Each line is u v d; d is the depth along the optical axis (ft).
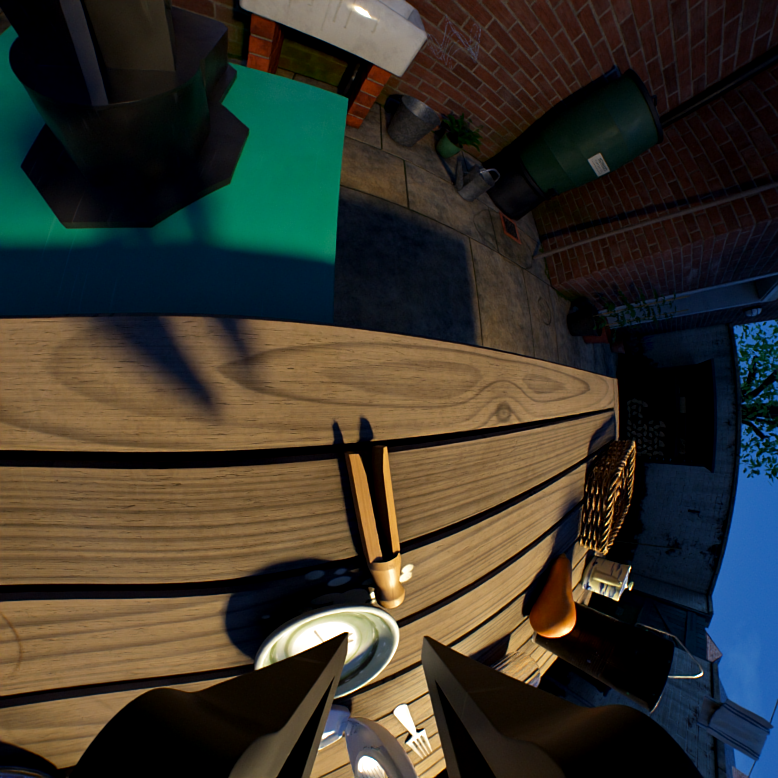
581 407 1.063
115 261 0.404
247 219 0.583
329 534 0.440
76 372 0.238
